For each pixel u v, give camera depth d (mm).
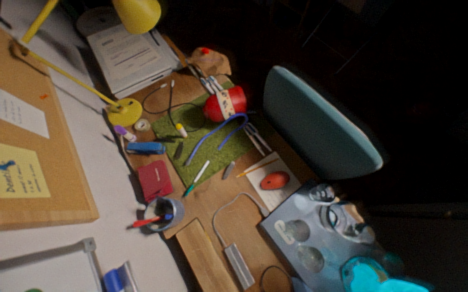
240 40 1914
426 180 1265
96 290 235
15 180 220
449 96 1573
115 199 421
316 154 548
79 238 270
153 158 595
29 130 288
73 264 228
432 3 2153
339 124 405
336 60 1773
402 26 1980
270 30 1978
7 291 159
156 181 499
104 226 334
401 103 1548
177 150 592
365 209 1178
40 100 362
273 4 1783
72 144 364
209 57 737
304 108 463
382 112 1512
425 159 1331
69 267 221
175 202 467
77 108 523
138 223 382
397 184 1256
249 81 1672
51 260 207
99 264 275
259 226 506
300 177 563
